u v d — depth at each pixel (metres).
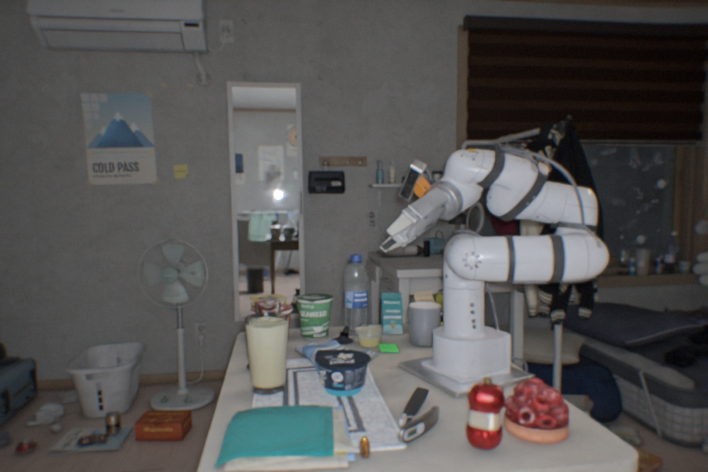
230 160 2.798
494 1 3.047
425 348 1.217
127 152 2.839
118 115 2.816
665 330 2.617
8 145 2.756
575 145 2.145
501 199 0.973
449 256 0.928
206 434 2.333
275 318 0.980
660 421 2.246
